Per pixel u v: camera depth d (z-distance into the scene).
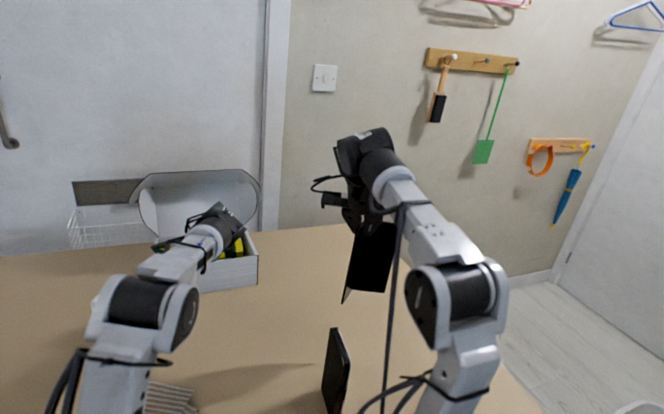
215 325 0.906
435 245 0.397
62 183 1.162
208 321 0.914
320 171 1.490
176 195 1.061
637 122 2.001
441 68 1.478
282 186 1.457
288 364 0.830
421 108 1.530
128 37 1.053
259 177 1.418
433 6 1.346
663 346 1.983
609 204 2.167
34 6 0.949
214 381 0.770
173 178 1.014
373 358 0.872
